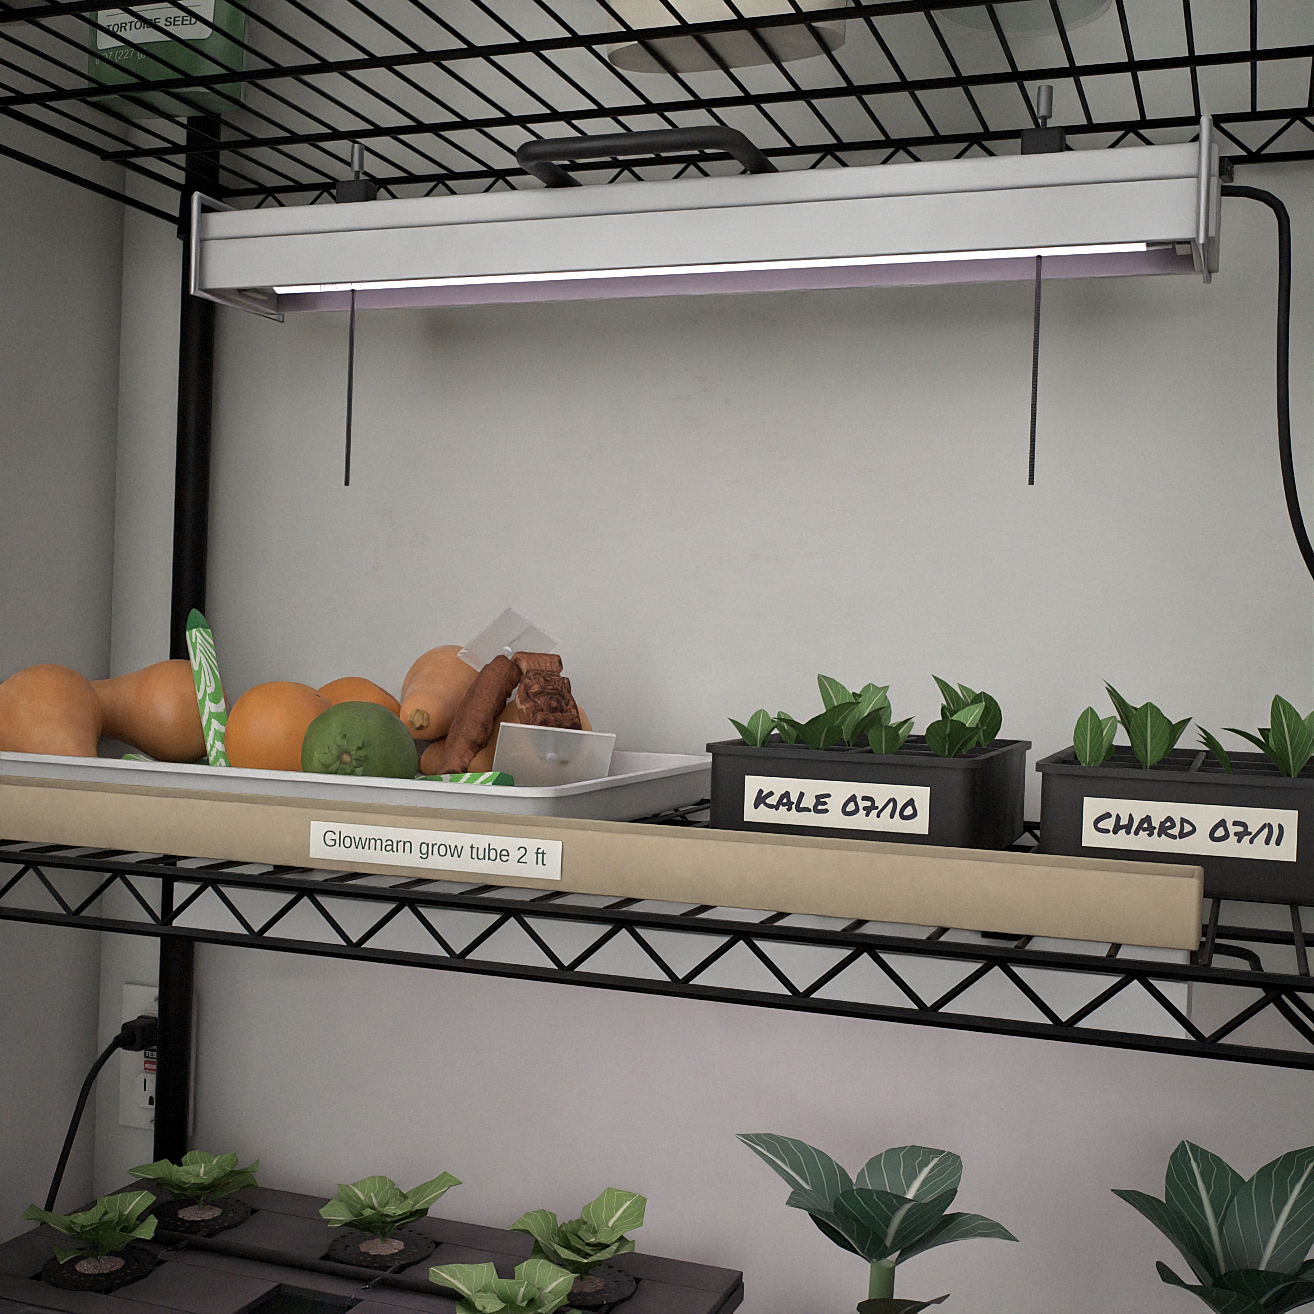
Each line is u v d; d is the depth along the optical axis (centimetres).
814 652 109.7
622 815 90.5
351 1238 105.0
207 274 99.4
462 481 119.0
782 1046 110.3
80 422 125.6
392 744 85.2
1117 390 102.9
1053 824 73.3
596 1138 115.0
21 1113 122.2
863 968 85.0
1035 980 81.9
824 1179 92.9
